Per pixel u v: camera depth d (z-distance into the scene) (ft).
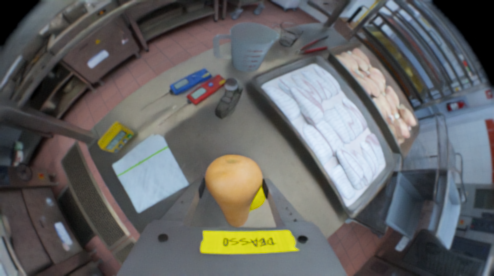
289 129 1.460
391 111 1.511
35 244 1.810
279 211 0.447
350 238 4.694
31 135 3.062
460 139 2.173
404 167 2.834
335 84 1.423
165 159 1.357
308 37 1.497
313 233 0.299
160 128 1.368
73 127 0.977
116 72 4.043
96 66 2.984
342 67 1.375
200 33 4.275
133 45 3.260
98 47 2.404
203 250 0.259
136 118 1.347
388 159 1.502
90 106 3.981
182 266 0.225
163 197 1.341
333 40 1.533
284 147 1.455
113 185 1.331
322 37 1.517
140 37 3.261
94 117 4.011
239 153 1.423
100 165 1.316
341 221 1.508
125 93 4.102
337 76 1.414
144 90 1.348
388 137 1.488
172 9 3.295
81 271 2.852
